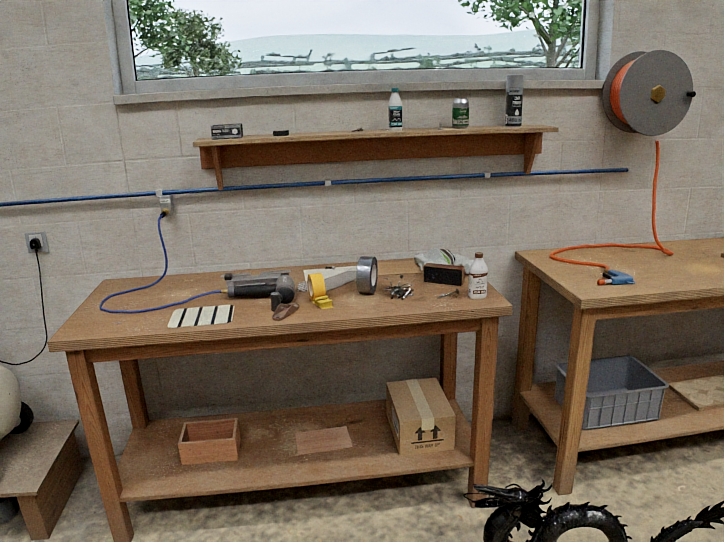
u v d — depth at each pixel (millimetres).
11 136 2022
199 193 2190
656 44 2234
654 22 2203
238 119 2120
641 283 1993
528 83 2191
